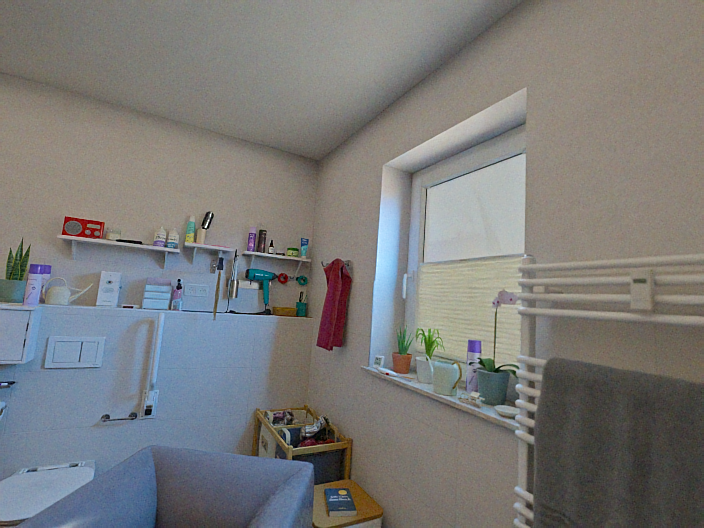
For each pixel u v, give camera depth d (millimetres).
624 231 924
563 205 1075
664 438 710
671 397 709
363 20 1447
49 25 1608
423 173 2031
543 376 938
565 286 1031
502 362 1432
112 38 1662
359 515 1522
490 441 1186
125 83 2023
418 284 1944
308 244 2831
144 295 2157
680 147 843
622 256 922
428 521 1384
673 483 691
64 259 2074
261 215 2664
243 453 2301
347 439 1924
